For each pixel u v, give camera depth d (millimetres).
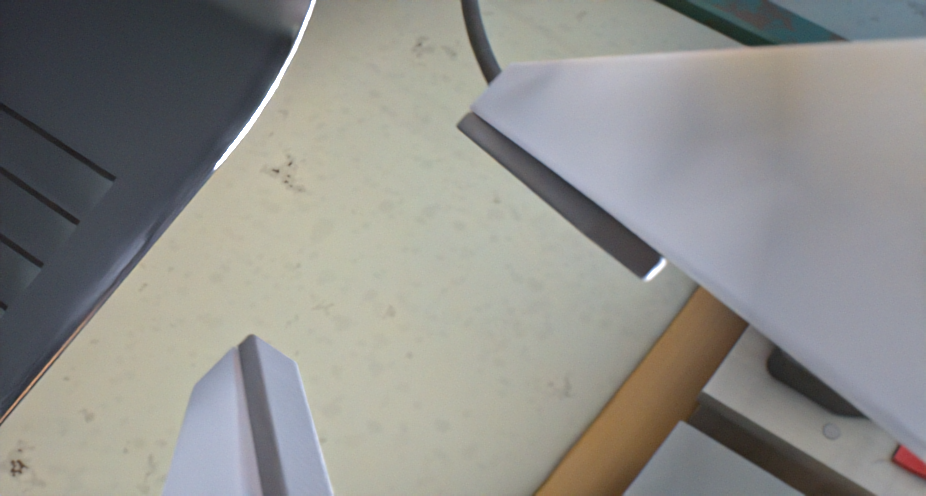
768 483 335
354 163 476
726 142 56
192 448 89
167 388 419
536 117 81
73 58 288
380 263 445
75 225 273
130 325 436
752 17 502
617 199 61
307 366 420
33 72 290
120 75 283
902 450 334
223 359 101
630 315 422
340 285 440
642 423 387
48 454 405
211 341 429
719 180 54
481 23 454
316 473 80
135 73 282
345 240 453
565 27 515
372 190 467
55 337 266
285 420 86
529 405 403
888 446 338
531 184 77
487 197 460
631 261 66
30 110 287
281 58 266
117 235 270
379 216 459
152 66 281
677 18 514
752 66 59
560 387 406
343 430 403
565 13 520
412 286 438
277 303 438
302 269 446
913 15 505
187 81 277
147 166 273
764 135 53
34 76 290
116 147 277
